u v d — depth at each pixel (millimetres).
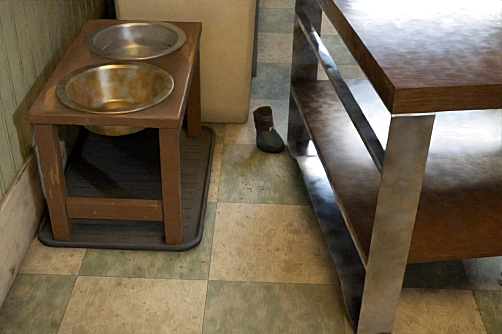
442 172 1159
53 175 1145
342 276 1125
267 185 1398
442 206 1075
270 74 1853
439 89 813
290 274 1170
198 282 1148
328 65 1145
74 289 1128
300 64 1433
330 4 1083
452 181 1136
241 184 1399
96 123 1080
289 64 1911
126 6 1447
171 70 1222
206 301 1110
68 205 1187
